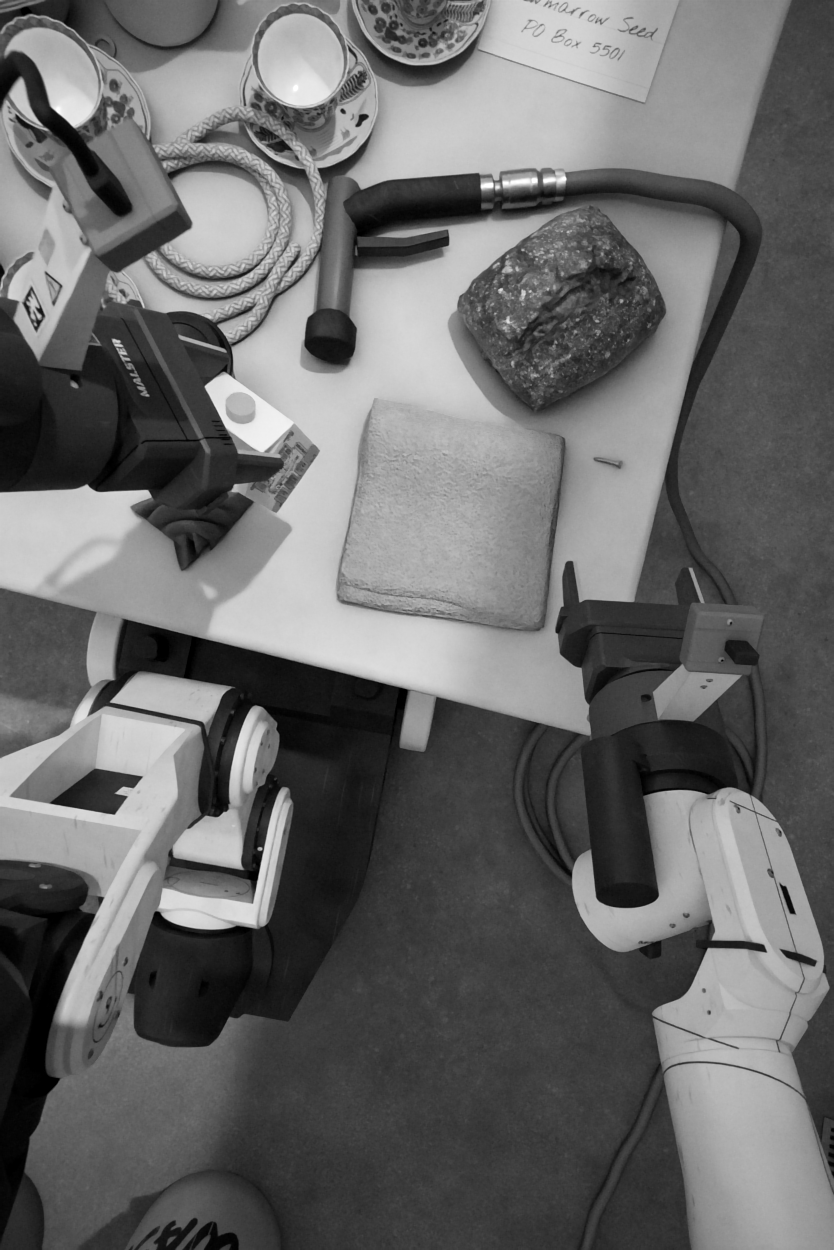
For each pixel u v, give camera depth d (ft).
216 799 2.707
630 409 2.484
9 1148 1.701
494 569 2.395
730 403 4.955
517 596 2.398
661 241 2.514
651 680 1.712
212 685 2.841
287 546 2.461
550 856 4.697
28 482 1.213
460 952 4.770
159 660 4.110
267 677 4.236
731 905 1.338
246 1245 4.291
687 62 2.544
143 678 2.795
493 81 2.543
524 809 4.703
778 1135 1.212
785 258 5.006
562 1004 4.753
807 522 4.913
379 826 4.812
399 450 2.339
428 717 4.215
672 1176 4.701
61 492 2.471
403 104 2.539
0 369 0.994
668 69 2.543
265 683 4.234
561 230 2.271
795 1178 1.184
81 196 0.946
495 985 4.760
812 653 4.868
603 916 1.585
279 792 3.839
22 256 2.292
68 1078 4.735
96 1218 4.695
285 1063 4.737
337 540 2.462
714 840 1.410
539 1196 4.695
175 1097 4.727
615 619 1.895
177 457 1.394
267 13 2.554
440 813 4.816
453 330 2.499
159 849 2.059
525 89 2.541
